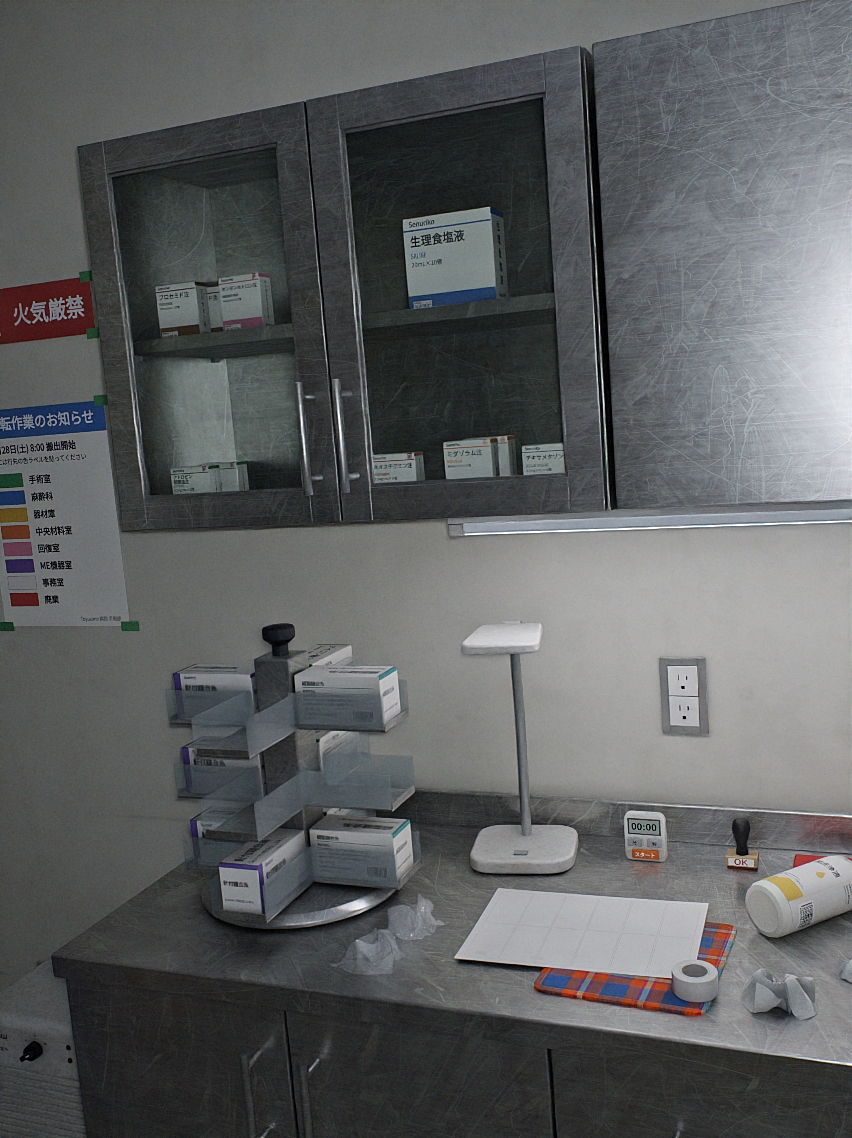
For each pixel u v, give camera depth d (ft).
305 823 5.387
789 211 4.175
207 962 4.855
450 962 4.686
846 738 5.437
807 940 4.633
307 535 6.346
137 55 6.244
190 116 6.185
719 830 5.657
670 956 4.556
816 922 4.693
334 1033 4.627
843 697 5.410
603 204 4.419
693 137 4.256
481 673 6.091
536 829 5.860
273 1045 4.754
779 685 5.513
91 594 6.972
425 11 5.610
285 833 5.336
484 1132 4.438
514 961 4.618
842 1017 4.055
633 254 4.408
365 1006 4.469
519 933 4.860
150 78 6.237
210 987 4.744
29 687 7.286
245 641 6.616
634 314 4.445
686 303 4.365
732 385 4.352
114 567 6.874
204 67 6.106
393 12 5.671
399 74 5.712
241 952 4.922
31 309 6.786
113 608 6.928
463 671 6.128
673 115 4.270
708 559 5.540
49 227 6.645
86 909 7.419
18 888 7.614
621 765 5.882
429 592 6.125
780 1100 3.963
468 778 6.221
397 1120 4.582
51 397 6.842
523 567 5.902
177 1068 4.972
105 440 6.744
